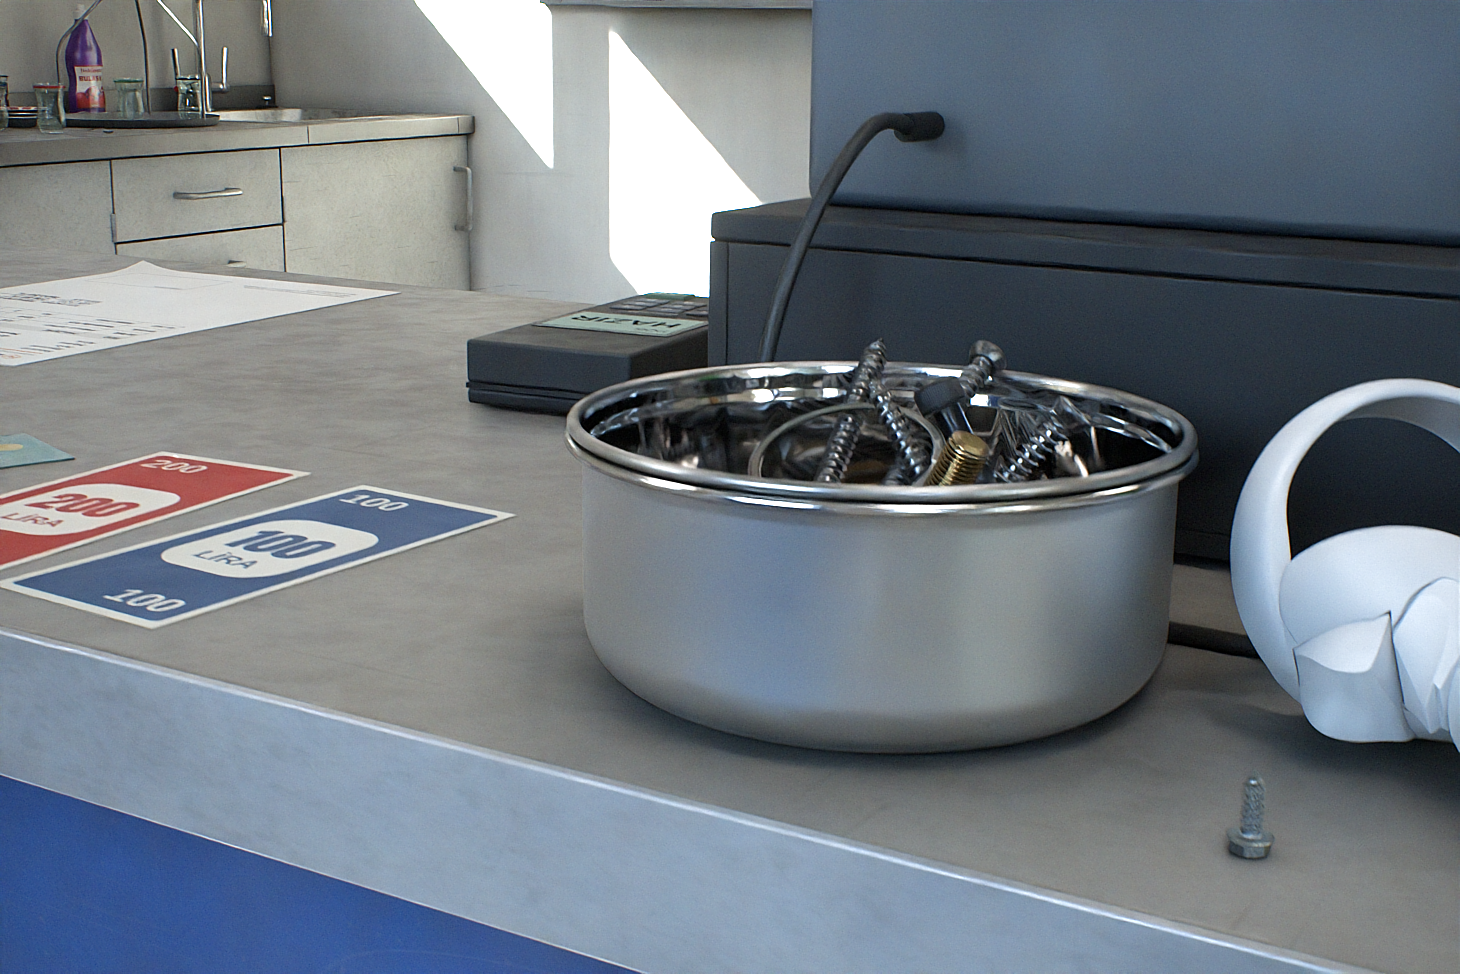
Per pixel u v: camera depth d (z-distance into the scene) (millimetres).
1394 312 553
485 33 4148
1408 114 578
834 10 669
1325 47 587
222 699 481
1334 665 428
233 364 925
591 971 481
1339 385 565
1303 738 458
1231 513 590
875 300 638
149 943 569
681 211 3982
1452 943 357
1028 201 646
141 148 3422
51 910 590
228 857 543
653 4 3831
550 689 485
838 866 395
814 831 400
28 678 519
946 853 392
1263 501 446
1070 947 371
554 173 4127
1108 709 456
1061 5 627
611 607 463
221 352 957
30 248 1363
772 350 609
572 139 4086
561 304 1131
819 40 674
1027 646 431
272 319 1062
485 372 823
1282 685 457
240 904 545
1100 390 529
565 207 4130
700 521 433
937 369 559
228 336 1005
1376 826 408
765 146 3849
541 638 525
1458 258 556
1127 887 378
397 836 459
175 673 490
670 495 436
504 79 4146
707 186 3937
